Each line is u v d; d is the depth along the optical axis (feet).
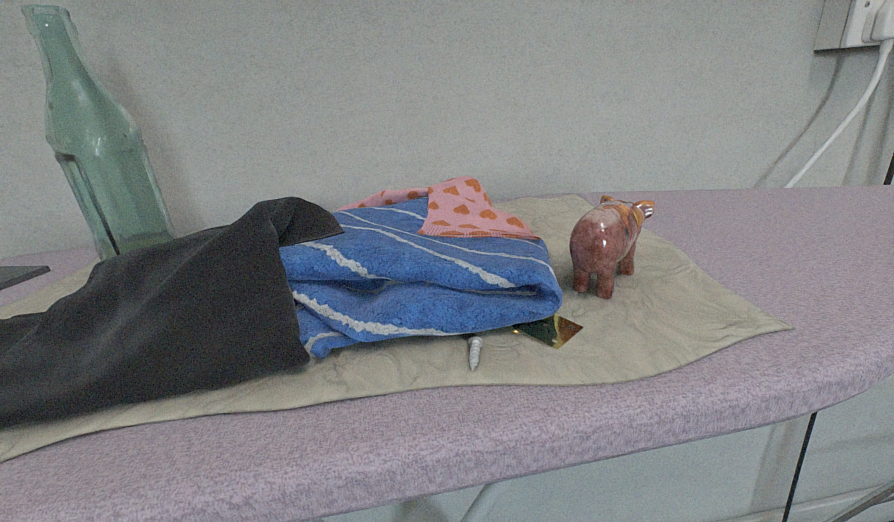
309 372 0.644
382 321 0.665
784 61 1.689
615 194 1.537
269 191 1.532
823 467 2.791
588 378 0.582
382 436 0.516
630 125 1.677
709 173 1.820
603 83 1.596
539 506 2.447
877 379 0.621
